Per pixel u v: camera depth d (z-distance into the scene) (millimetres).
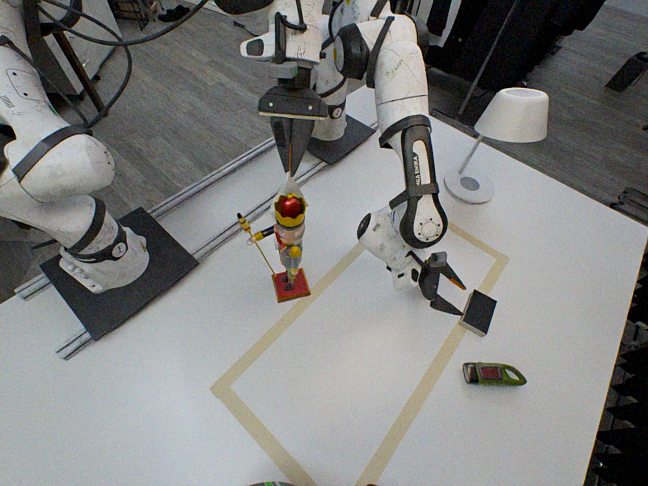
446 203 1081
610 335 844
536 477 647
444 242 982
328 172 1124
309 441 652
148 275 800
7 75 483
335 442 655
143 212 913
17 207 522
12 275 1615
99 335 706
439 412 703
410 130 590
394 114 613
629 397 1230
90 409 654
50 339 727
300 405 689
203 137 2357
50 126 505
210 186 1030
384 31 624
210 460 621
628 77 3180
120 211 1903
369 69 630
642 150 2717
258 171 1099
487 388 741
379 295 859
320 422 673
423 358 769
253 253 904
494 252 975
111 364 706
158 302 798
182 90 2689
